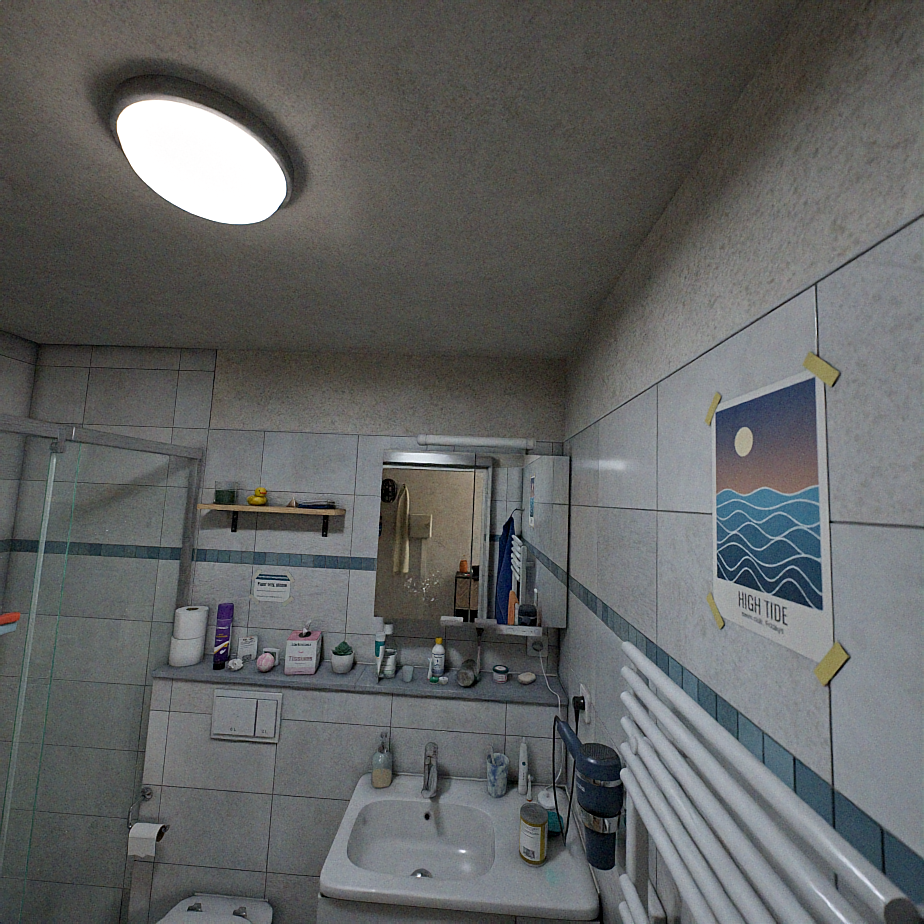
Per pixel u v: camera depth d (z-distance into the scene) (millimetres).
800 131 498
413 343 1694
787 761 469
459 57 586
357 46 578
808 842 319
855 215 419
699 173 732
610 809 864
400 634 1719
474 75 610
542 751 1485
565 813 1342
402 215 923
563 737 1054
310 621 1659
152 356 1876
